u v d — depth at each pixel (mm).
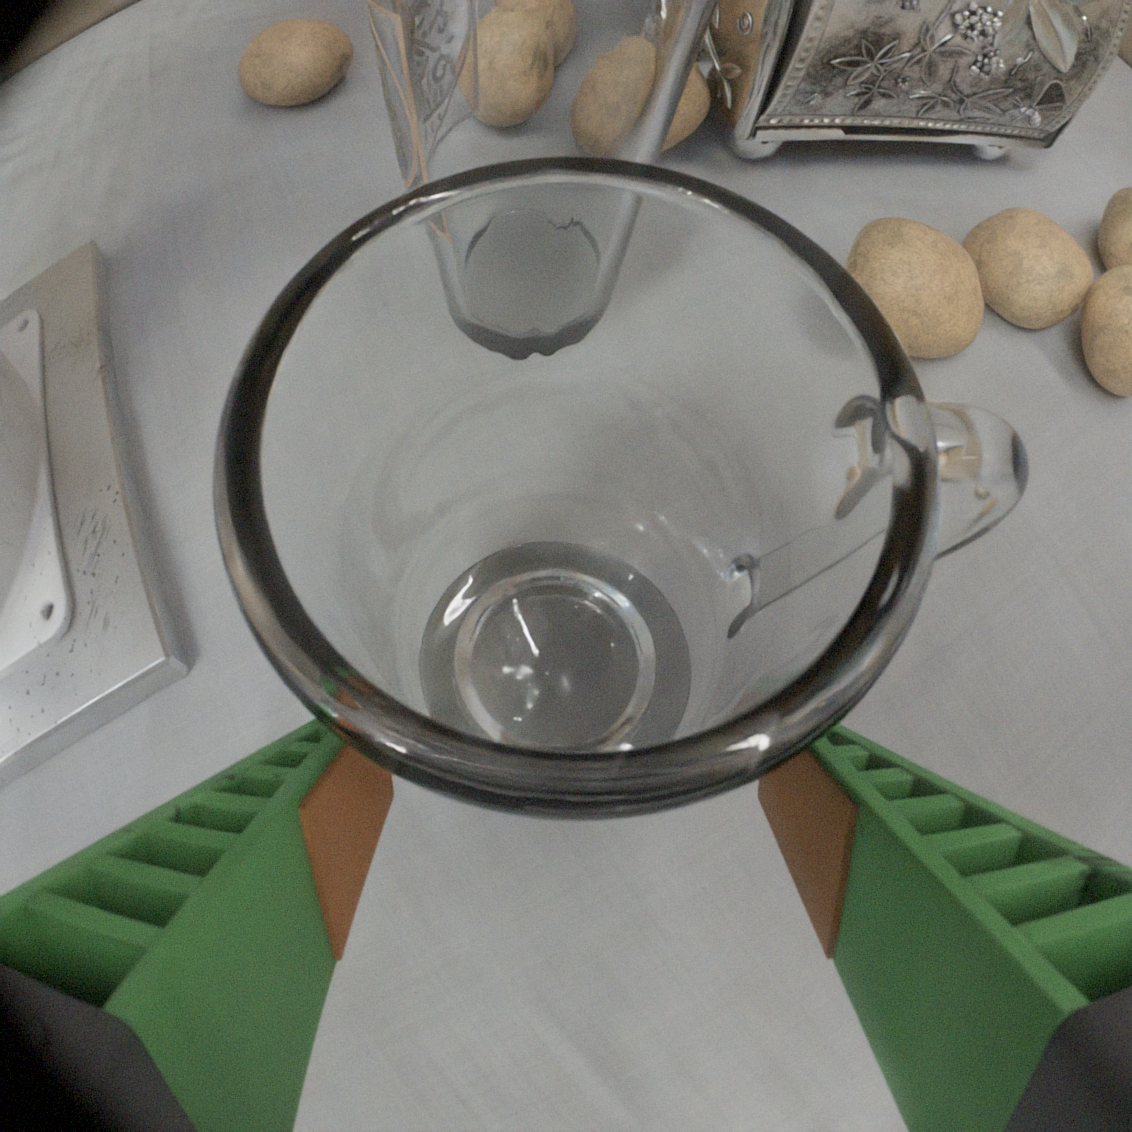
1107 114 386
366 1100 138
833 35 204
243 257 223
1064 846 64
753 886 181
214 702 170
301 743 87
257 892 56
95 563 161
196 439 196
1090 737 214
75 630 153
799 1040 166
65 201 219
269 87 231
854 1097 161
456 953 161
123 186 227
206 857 57
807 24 196
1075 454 256
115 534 165
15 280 201
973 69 228
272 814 65
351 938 156
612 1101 152
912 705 208
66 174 225
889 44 212
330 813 79
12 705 139
